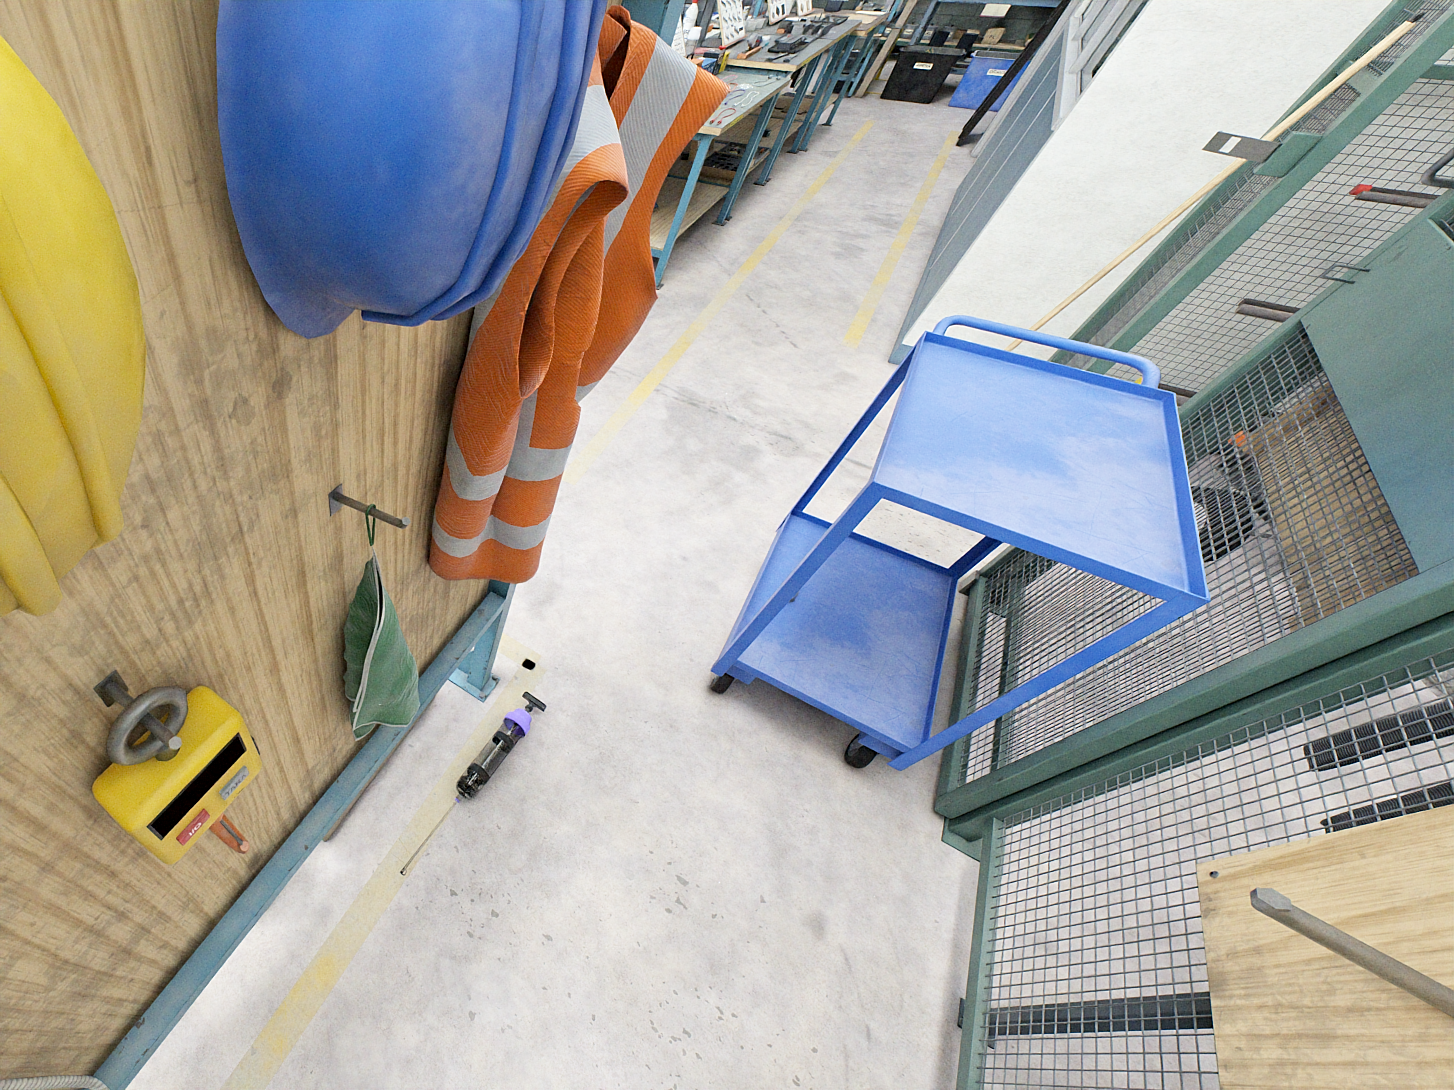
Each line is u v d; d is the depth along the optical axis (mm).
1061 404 1273
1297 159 1625
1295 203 1940
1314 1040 663
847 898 1369
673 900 1374
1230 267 2093
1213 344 2172
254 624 627
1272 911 611
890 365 2847
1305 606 1025
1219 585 1088
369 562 673
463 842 1466
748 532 2140
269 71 276
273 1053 1207
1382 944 656
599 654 1815
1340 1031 649
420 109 263
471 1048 1206
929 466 1149
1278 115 1867
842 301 3283
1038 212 2291
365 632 791
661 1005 1246
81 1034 768
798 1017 1228
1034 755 1256
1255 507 1849
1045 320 2247
